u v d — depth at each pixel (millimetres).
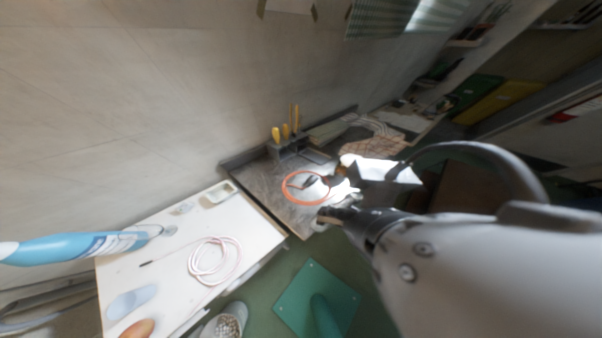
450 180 1131
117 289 374
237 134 514
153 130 336
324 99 697
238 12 272
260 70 386
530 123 1464
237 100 411
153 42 236
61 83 212
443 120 2733
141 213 517
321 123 845
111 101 258
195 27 252
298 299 898
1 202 269
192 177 539
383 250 67
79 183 324
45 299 480
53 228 365
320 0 346
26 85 196
